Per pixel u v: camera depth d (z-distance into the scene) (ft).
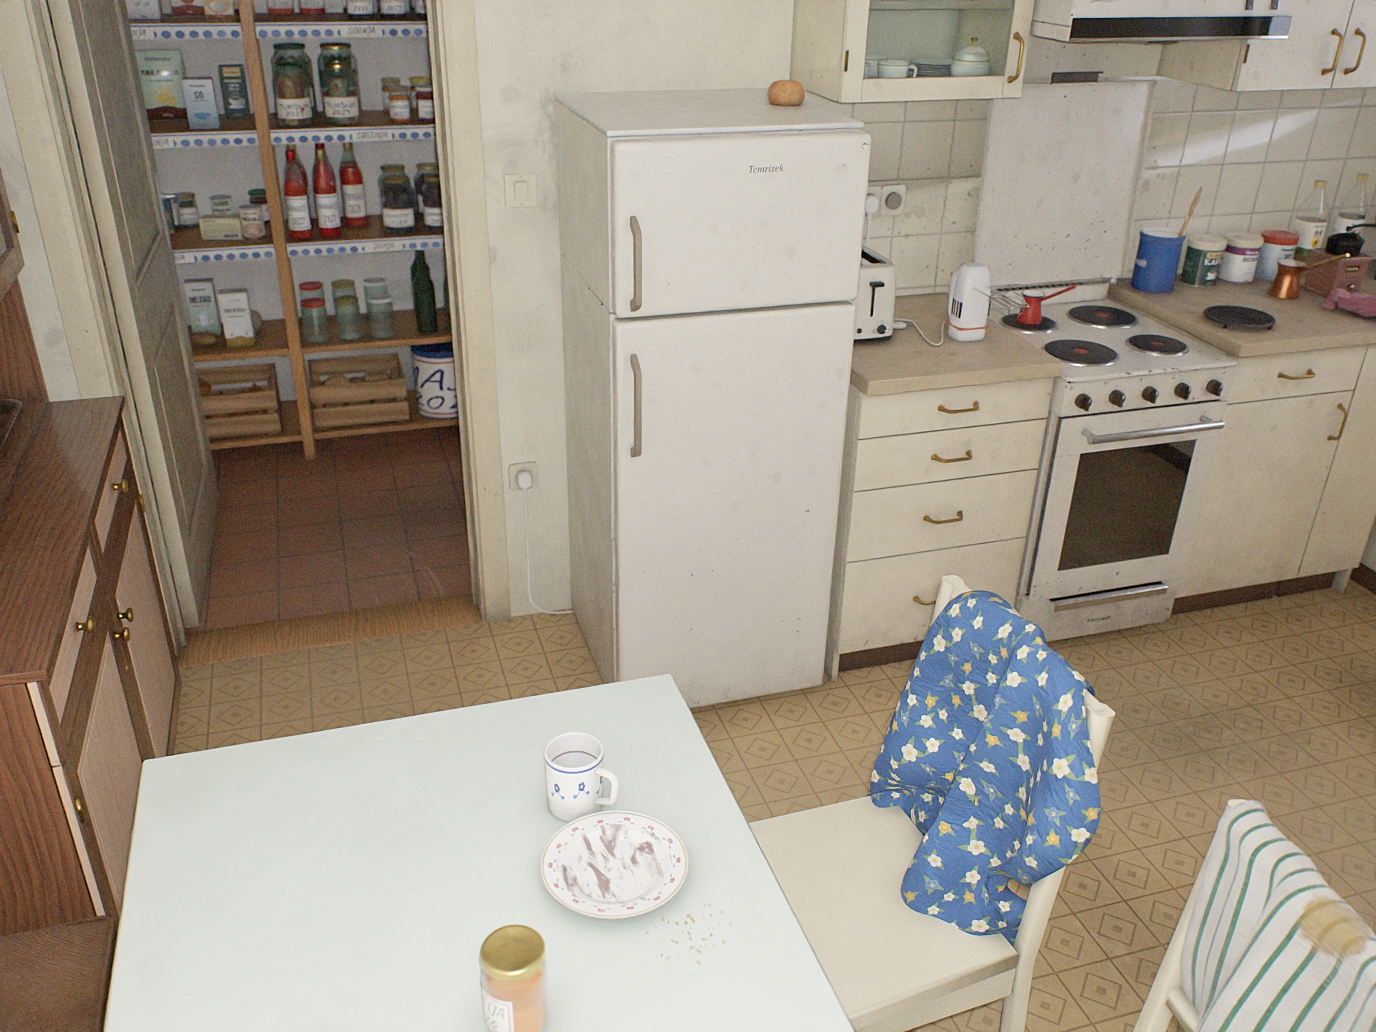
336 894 4.841
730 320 8.258
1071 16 8.578
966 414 9.454
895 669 10.621
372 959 4.550
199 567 11.299
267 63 13.304
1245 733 9.894
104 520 7.614
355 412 14.294
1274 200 11.673
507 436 10.402
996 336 9.928
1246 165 11.384
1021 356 9.500
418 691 10.193
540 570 11.135
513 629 11.080
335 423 14.283
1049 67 10.327
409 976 4.482
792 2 9.409
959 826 6.088
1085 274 11.019
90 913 6.279
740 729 9.812
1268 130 11.276
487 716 5.906
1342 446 10.898
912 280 10.869
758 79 9.611
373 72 13.672
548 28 8.954
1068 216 10.708
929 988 5.674
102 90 9.344
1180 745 9.736
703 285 8.074
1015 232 10.613
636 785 5.469
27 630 5.862
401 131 12.887
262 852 5.044
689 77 9.438
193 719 9.791
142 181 10.667
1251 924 4.586
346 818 5.238
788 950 4.628
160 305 10.792
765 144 7.747
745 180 7.819
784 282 8.245
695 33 9.295
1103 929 7.969
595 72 9.204
